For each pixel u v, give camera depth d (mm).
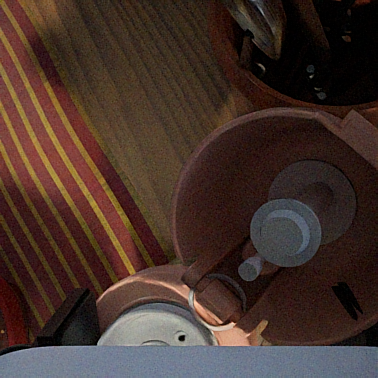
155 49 272
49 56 300
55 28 298
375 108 131
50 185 310
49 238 315
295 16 117
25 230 323
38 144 311
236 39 184
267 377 66
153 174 282
